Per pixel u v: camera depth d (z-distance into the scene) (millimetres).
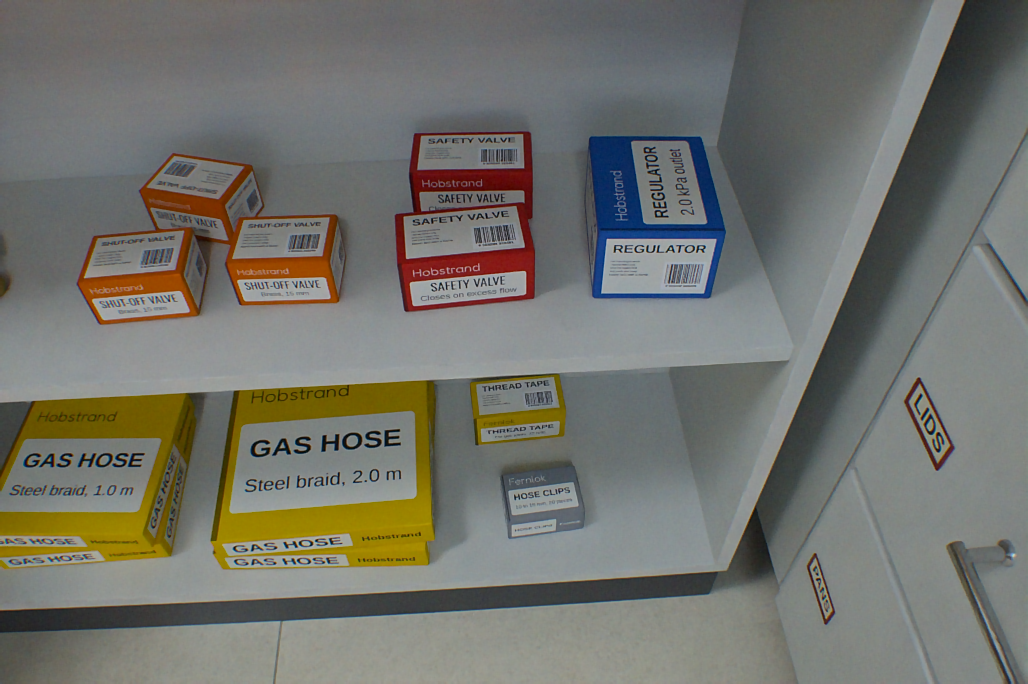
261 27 701
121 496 903
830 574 727
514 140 742
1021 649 456
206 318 673
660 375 1101
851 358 705
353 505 882
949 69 530
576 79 760
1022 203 439
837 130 546
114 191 789
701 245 635
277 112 766
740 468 805
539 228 743
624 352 643
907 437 580
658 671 953
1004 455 467
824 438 771
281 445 936
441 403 1074
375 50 725
